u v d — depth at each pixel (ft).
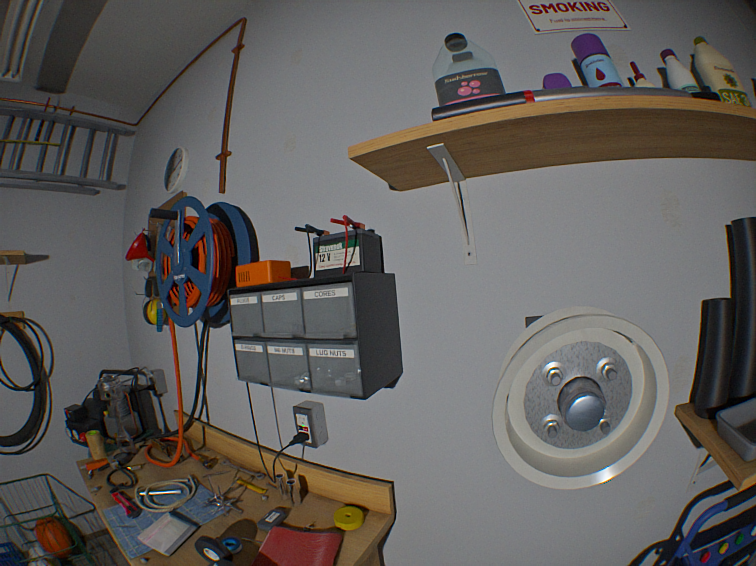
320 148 2.212
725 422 0.599
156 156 3.739
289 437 2.443
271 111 2.478
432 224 1.839
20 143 2.092
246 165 2.615
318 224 2.223
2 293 2.067
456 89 1.383
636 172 1.250
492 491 1.654
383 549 2.046
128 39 2.521
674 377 1.145
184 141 3.273
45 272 2.926
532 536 1.492
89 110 3.368
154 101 3.942
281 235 2.395
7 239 2.156
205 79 3.149
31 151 2.372
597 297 1.406
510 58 1.534
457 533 1.750
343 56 2.114
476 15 1.596
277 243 2.417
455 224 1.770
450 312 1.797
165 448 2.524
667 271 1.190
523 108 0.979
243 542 1.474
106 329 4.011
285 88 2.405
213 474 2.343
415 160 1.422
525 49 1.478
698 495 0.872
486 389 1.698
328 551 1.419
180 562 1.100
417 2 1.788
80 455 2.895
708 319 0.942
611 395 0.939
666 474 1.077
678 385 1.125
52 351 2.919
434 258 1.839
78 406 2.747
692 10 0.641
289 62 2.397
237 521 1.707
